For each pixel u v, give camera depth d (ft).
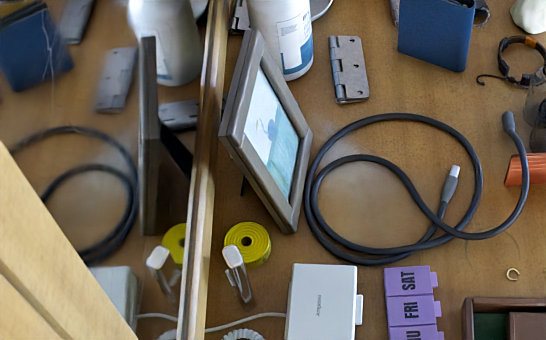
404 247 2.533
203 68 2.494
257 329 2.479
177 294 2.011
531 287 2.464
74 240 1.256
